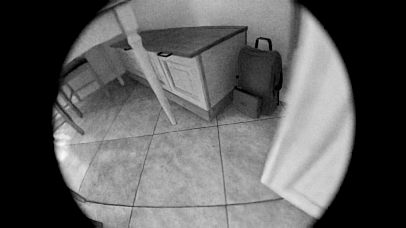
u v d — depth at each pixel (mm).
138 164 771
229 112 925
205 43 625
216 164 682
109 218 571
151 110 1124
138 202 614
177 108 1072
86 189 703
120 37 1729
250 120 839
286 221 451
